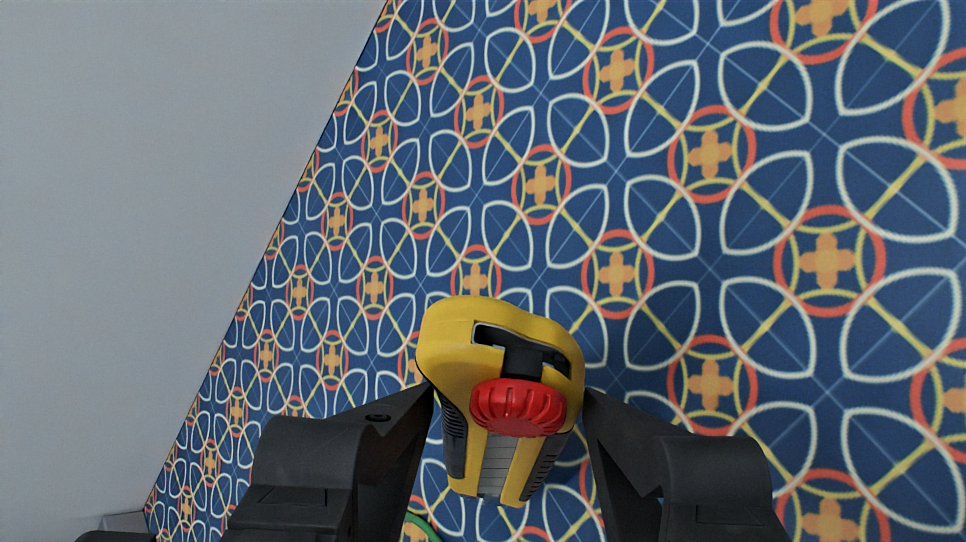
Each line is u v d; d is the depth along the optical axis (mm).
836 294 239
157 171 438
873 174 233
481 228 364
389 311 414
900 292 225
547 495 321
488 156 363
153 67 394
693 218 279
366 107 445
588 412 206
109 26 368
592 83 319
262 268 527
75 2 353
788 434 247
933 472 215
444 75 393
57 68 370
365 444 144
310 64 440
